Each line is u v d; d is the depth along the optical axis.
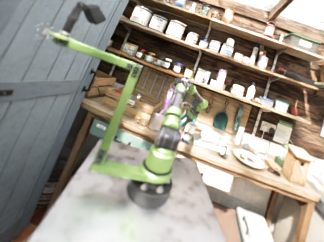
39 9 0.623
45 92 0.758
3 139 0.635
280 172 1.112
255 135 1.489
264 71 1.362
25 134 0.726
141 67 0.583
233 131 1.483
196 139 1.182
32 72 0.674
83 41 0.902
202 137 1.165
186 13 1.534
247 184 1.385
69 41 0.529
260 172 1.018
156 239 0.429
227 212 1.222
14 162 0.711
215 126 1.448
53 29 0.706
